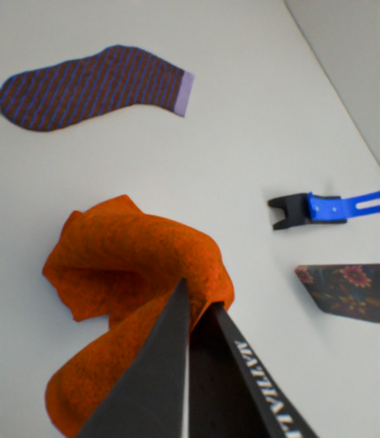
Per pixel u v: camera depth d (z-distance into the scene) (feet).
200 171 1.258
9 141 0.977
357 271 0.999
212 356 0.239
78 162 1.053
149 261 0.401
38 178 0.984
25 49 1.082
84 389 0.326
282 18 1.797
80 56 1.166
